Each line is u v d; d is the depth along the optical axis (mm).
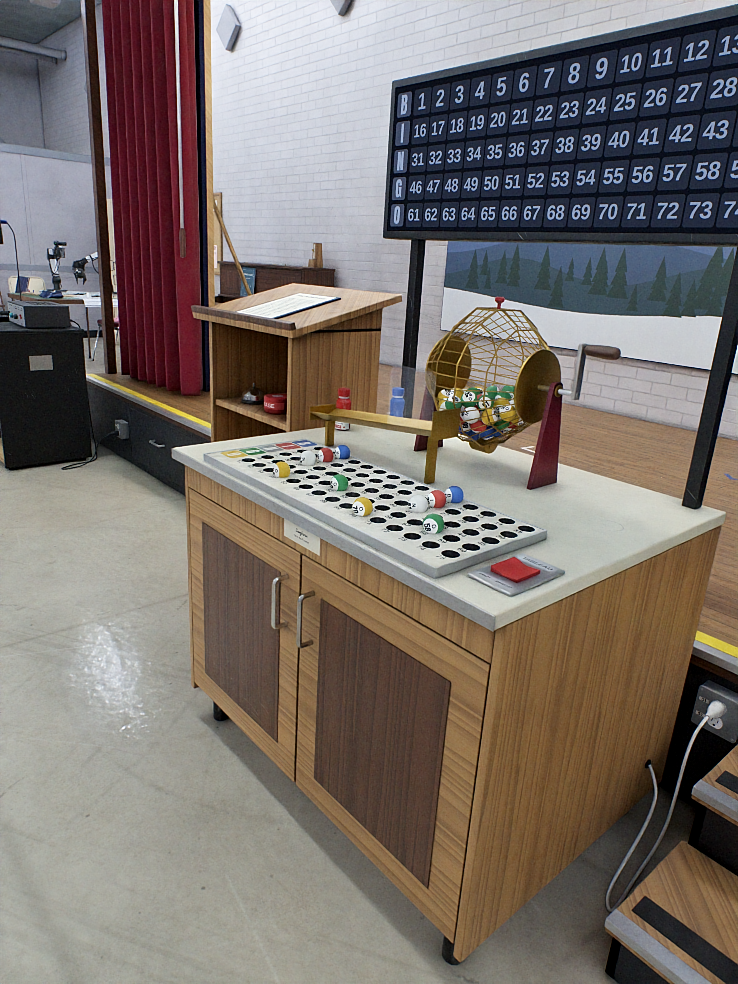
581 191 1469
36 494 3515
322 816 1589
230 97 6844
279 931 1312
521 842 1207
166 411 3611
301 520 1270
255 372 2411
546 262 4408
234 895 1380
